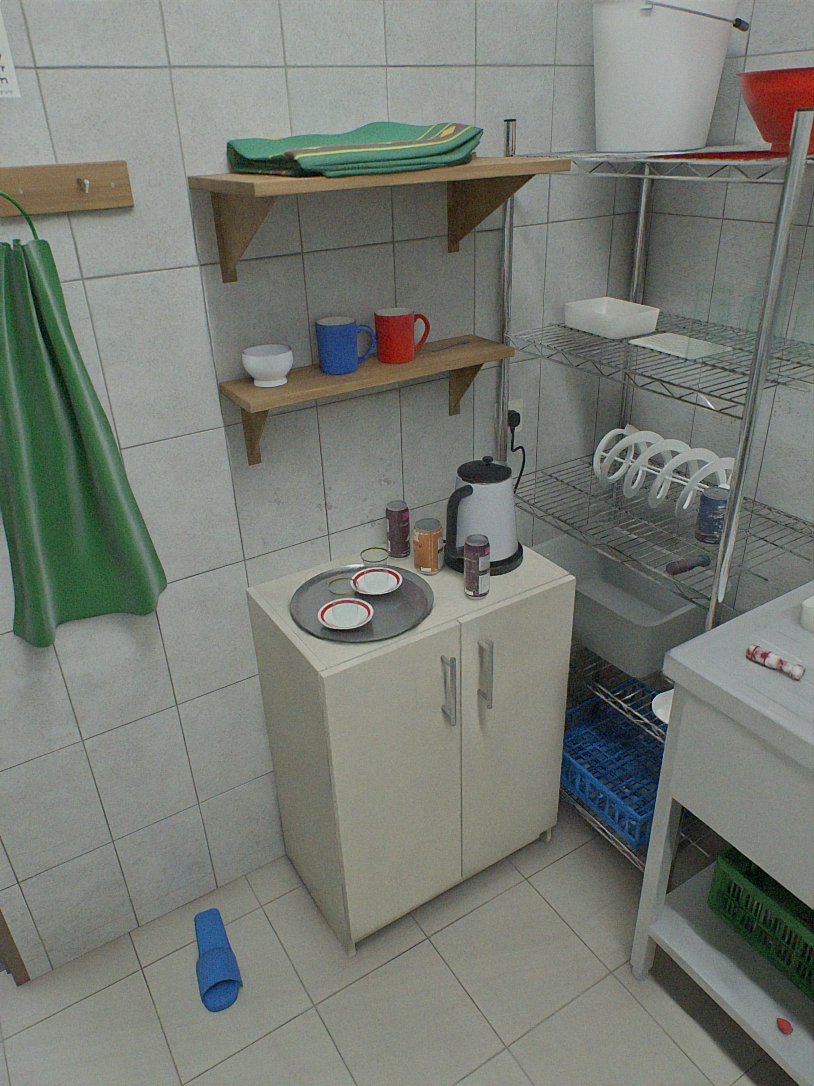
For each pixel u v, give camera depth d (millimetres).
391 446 1783
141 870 1878
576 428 2077
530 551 1826
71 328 1302
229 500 1620
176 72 1271
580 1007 1732
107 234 1309
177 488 1550
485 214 1546
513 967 1819
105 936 1899
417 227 1605
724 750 1325
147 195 1319
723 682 1289
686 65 1415
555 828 2169
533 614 1690
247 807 1981
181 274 1397
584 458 2139
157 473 1516
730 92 1630
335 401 1664
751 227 1674
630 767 2155
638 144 1495
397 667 1533
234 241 1368
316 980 1809
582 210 1809
